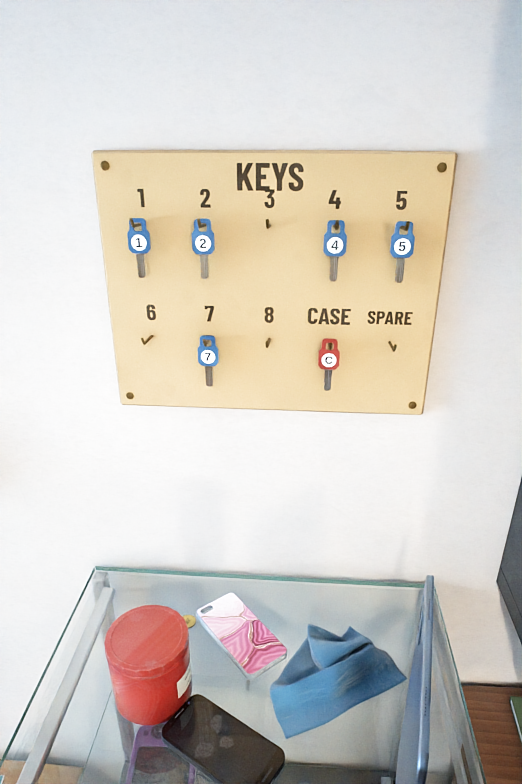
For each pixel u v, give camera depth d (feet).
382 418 2.339
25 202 2.066
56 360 2.337
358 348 2.159
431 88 1.810
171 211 1.991
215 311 2.139
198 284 2.098
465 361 2.204
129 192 1.973
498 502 2.474
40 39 1.831
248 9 1.754
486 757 2.567
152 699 1.943
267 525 2.623
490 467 2.400
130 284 2.118
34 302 2.233
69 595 2.919
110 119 1.923
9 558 2.840
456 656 2.901
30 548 2.799
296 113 1.873
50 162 1.999
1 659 3.186
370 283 2.048
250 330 2.161
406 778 1.338
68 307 2.232
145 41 1.813
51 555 2.808
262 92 1.853
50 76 1.878
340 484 2.494
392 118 1.857
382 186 1.902
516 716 2.709
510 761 2.548
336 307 2.097
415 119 1.853
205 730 1.954
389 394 2.232
